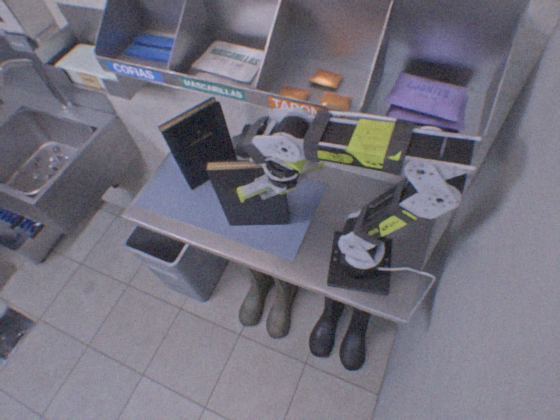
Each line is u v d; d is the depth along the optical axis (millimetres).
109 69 813
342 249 785
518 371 322
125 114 1285
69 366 1687
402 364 1052
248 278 1854
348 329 1620
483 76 656
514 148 573
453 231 907
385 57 705
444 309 722
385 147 515
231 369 1623
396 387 1023
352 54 730
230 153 1045
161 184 1069
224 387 1584
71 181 1204
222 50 787
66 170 1174
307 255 907
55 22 1023
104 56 817
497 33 589
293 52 784
